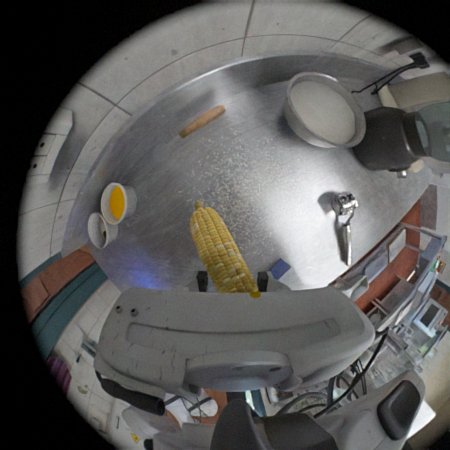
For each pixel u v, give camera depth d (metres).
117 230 0.202
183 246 0.267
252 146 0.231
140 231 0.227
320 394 0.112
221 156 0.225
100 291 0.625
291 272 0.356
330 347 0.057
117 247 0.216
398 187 0.356
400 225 1.447
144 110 0.082
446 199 1.081
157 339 0.053
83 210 0.107
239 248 0.301
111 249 0.211
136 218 0.215
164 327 0.061
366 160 0.259
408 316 1.496
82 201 0.092
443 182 1.025
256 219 0.287
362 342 0.059
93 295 0.527
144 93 0.061
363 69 0.118
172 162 0.202
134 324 0.054
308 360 0.053
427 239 1.920
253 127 0.216
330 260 0.376
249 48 0.067
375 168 0.269
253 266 0.324
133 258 0.239
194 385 0.053
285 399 1.627
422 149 0.125
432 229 1.644
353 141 0.190
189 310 0.079
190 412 0.244
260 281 0.145
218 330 0.071
